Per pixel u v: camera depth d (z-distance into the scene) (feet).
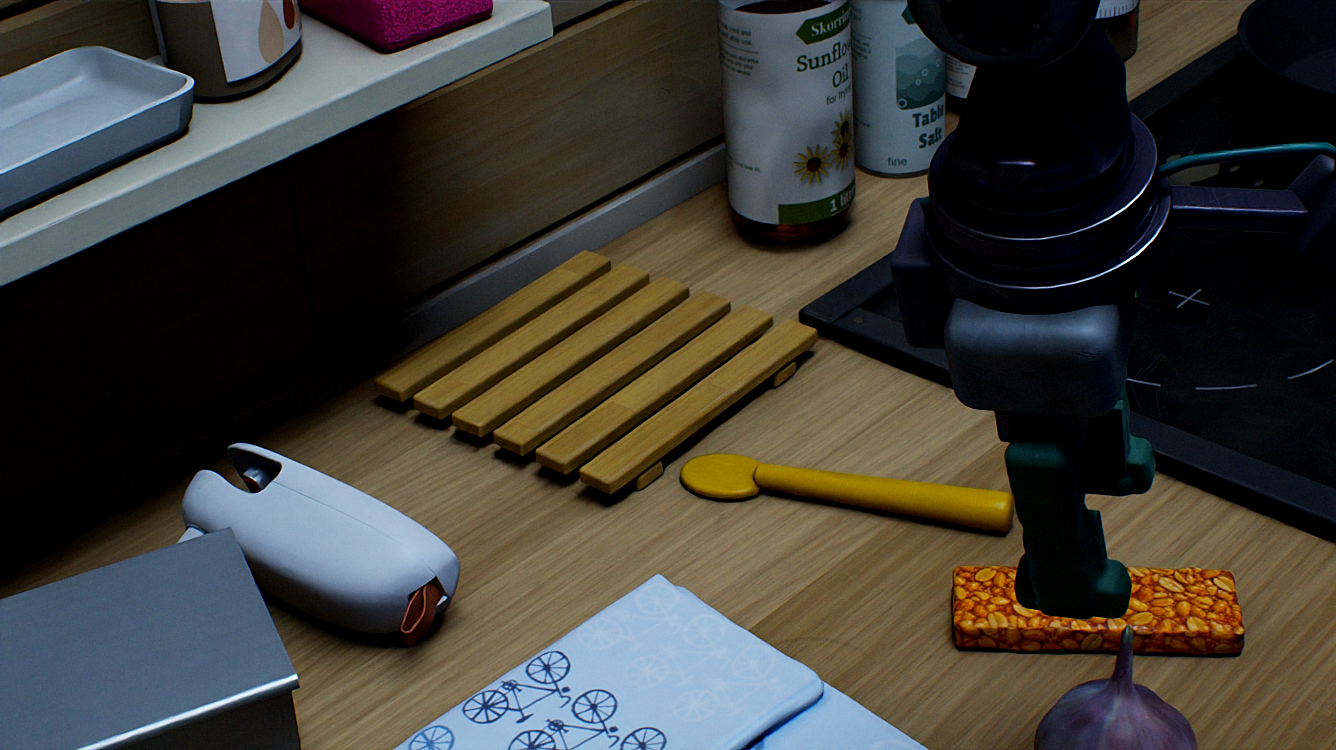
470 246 3.524
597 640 2.634
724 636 2.620
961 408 3.147
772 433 3.136
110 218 2.495
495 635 2.757
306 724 2.631
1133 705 2.312
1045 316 1.716
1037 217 1.677
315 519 2.735
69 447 3.029
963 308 1.752
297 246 3.231
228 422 3.216
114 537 3.057
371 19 2.798
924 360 3.213
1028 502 1.852
